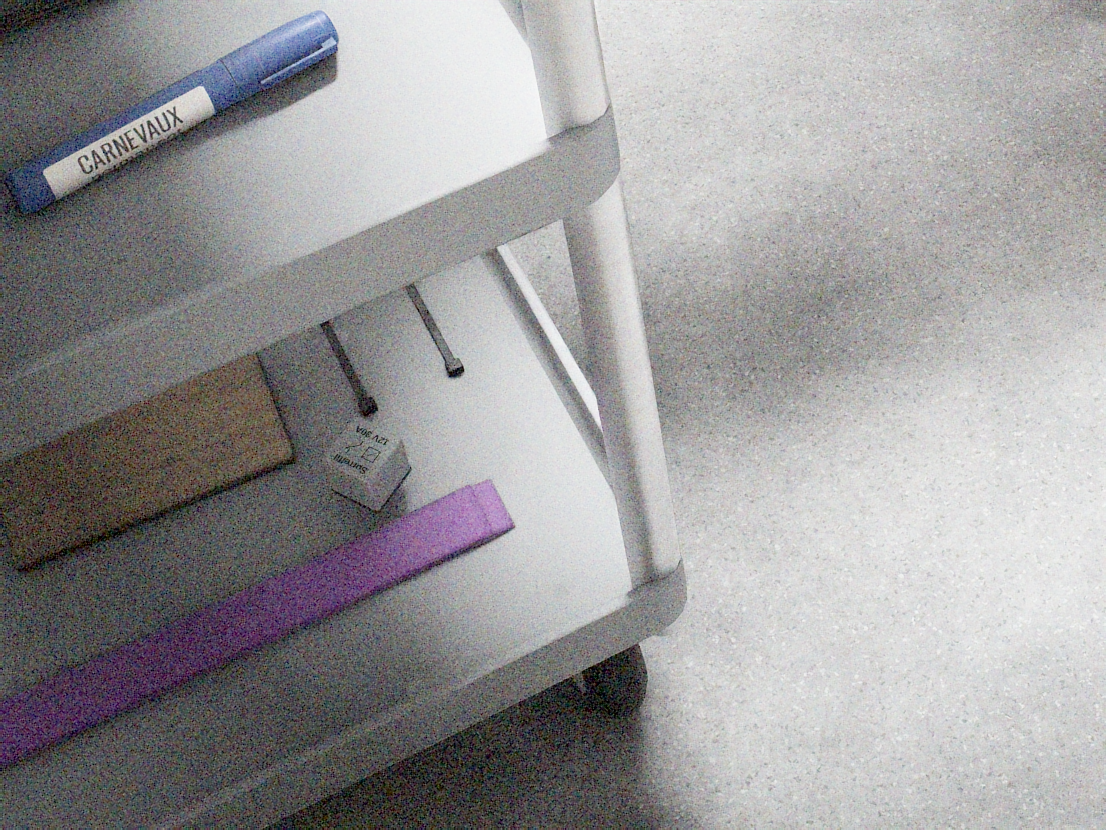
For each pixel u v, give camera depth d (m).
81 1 0.878
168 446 1.097
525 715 1.155
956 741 1.131
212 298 0.750
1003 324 1.309
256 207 0.802
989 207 1.370
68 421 0.754
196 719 1.000
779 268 1.348
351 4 0.872
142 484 1.082
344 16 0.867
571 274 1.354
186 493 1.077
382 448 1.051
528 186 0.791
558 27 0.755
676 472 1.252
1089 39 1.463
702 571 1.208
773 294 1.335
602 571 1.041
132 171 0.818
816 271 1.344
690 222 1.377
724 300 1.334
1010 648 1.165
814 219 1.372
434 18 0.863
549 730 1.149
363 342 1.141
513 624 1.025
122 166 0.820
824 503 1.233
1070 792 1.108
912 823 1.102
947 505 1.227
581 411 1.098
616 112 1.443
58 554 1.061
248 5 0.875
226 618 1.030
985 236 1.355
